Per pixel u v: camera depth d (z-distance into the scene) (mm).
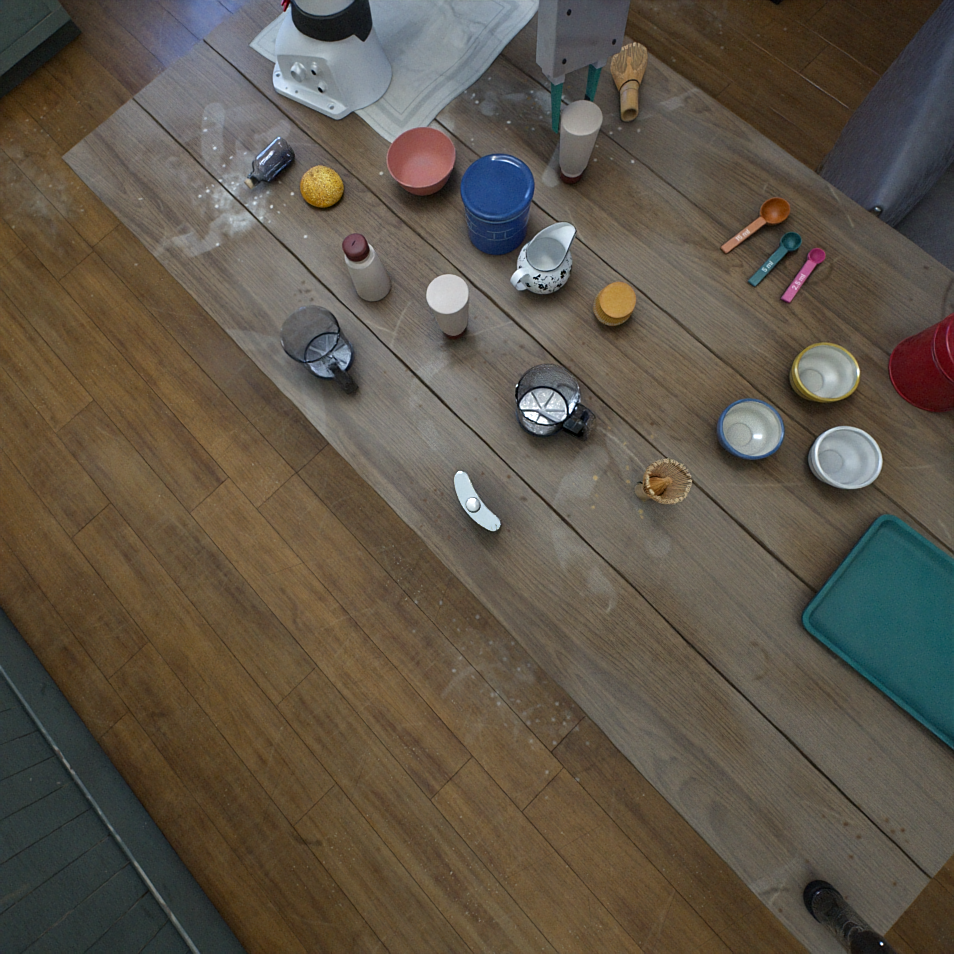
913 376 669
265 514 1560
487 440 731
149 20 1949
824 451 687
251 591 1520
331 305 788
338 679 1456
